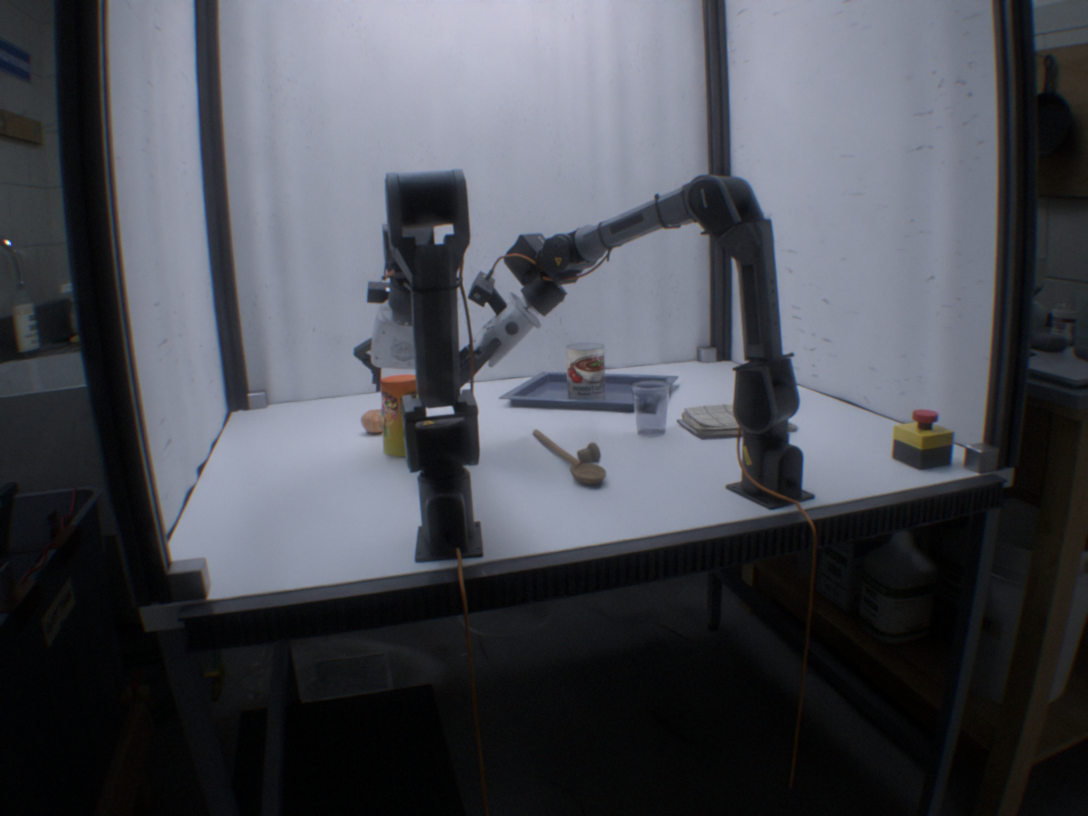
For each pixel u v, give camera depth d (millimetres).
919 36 1157
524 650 2126
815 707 1790
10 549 1345
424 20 1608
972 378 1181
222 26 1490
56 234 2424
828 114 1447
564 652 2108
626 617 2280
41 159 2301
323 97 1589
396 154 1667
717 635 2151
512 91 1702
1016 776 1262
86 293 694
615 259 1868
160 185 1094
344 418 1561
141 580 778
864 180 1378
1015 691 1241
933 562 1696
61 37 624
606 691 1919
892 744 1622
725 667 1992
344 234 1679
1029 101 949
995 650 1429
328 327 1722
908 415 1350
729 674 1959
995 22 942
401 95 1637
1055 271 1674
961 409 1211
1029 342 1050
